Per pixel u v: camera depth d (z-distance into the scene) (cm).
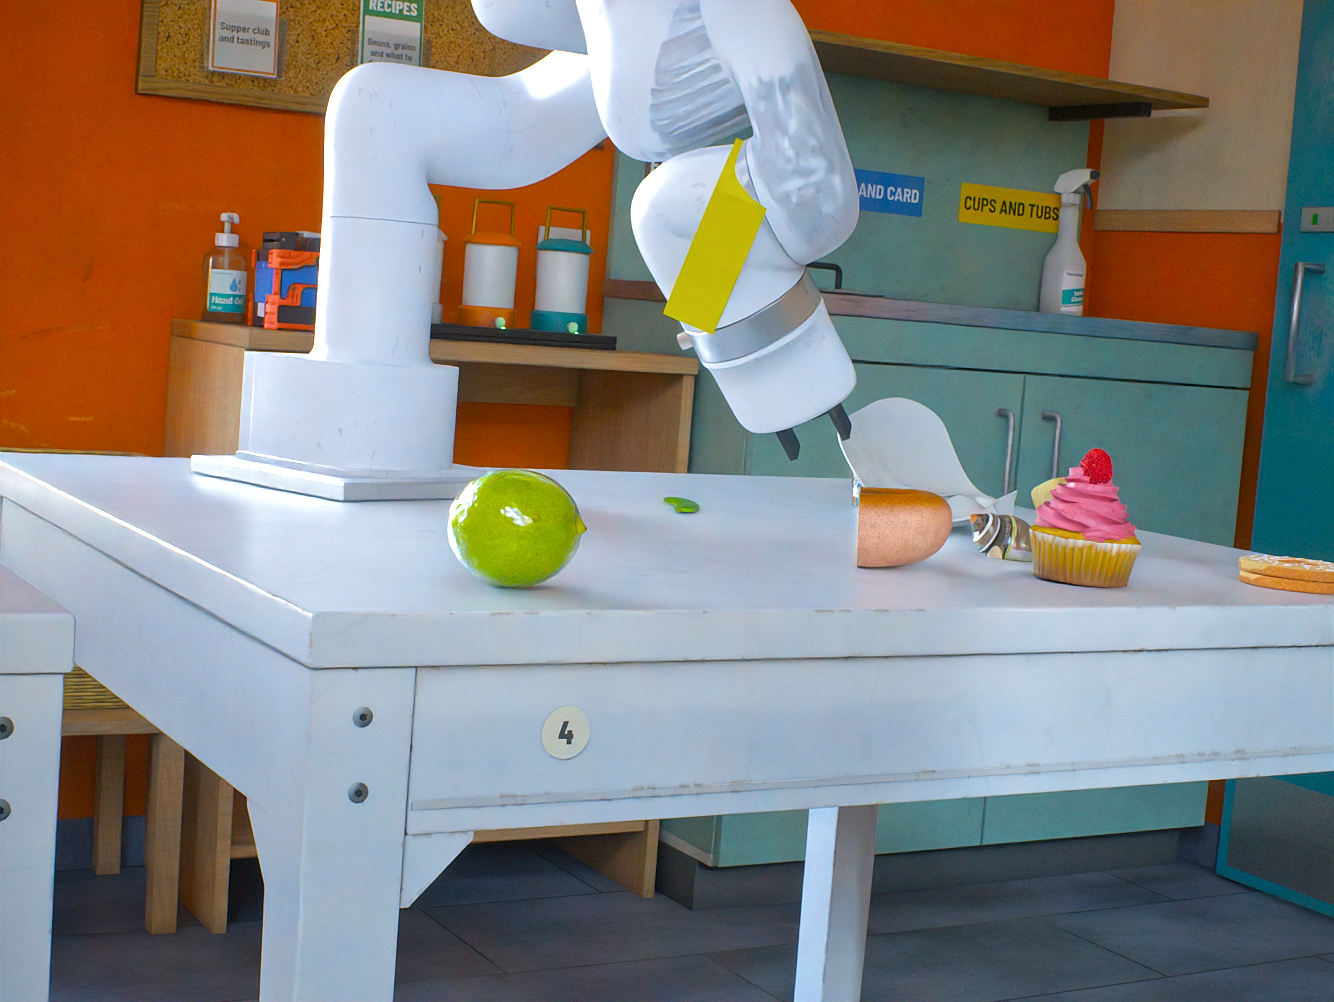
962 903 321.8
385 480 136.6
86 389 294.3
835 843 184.7
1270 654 118.6
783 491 167.6
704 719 99.4
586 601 97.7
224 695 99.5
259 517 120.9
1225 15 357.4
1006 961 293.5
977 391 314.2
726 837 300.5
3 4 281.8
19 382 289.3
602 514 138.2
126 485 132.7
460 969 271.3
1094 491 119.4
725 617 98.6
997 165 369.6
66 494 125.8
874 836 186.7
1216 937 313.1
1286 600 120.2
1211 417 339.7
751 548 125.2
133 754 304.2
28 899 83.4
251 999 253.1
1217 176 358.6
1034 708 109.9
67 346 292.2
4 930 83.1
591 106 140.0
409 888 92.6
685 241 110.5
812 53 113.5
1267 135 348.5
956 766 107.7
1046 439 322.2
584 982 270.2
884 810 314.7
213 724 100.9
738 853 301.9
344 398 138.2
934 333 308.7
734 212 109.3
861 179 355.0
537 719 94.7
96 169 291.2
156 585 109.9
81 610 123.7
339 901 90.5
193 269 300.2
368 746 90.3
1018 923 313.0
